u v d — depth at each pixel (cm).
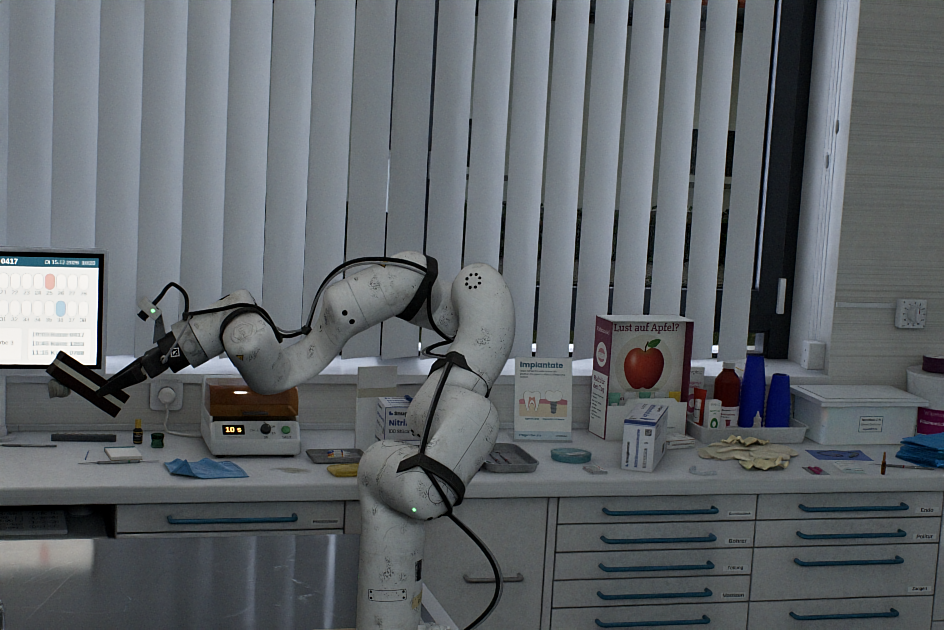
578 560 400.4
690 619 410.5
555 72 441.8
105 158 415.8
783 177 481.9
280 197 429.6
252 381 262.4
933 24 461.8
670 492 401.8
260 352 257.1
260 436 398.9
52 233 414.2
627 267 457.9
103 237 418.6
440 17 431.0
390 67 435.3
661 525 404.7
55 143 411.4
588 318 457.1
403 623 251.3
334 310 258.7
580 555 400.3
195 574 289.6
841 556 418.8
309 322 268.6
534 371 433.7
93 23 414.1
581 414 452.3
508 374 444.7
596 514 399.8
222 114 425.7
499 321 252.7
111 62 413.1
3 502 361.2
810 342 469.7
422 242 444.8
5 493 361.0
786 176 482.1
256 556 301.8
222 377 412.3
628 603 405.5
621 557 403.2
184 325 263.3
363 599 251.9
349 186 431.2
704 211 461.3
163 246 425.6
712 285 467.7
